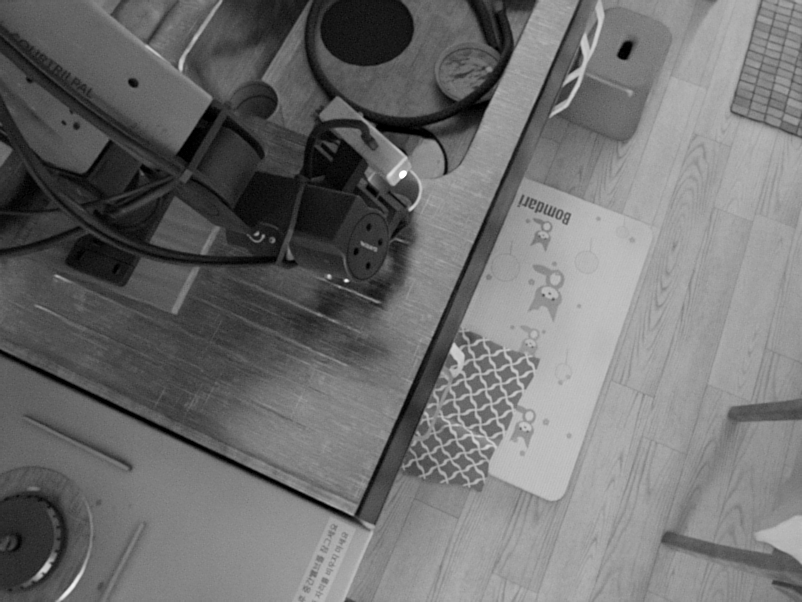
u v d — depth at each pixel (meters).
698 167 1.700
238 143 0.447
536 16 0.819
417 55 1.029
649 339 1.550
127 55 0.399
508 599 1.367
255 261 0.483
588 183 1.686
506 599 1.367
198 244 0.702
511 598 1.368
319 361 0.675
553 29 0.812
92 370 0.673
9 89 0.467
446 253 0.714
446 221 0.727
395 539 1.407
